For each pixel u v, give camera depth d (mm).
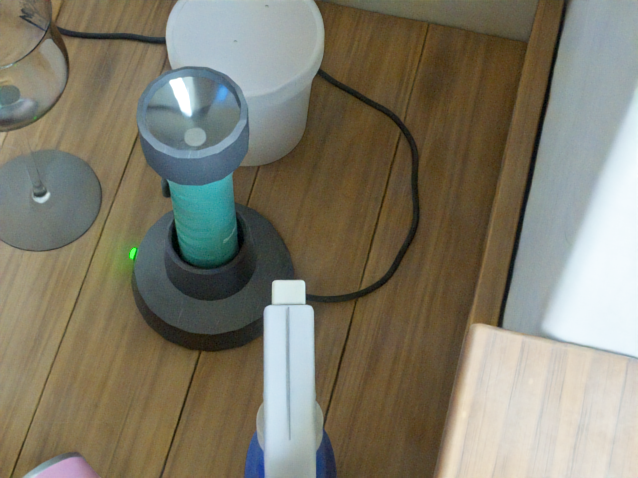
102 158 957
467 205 942
